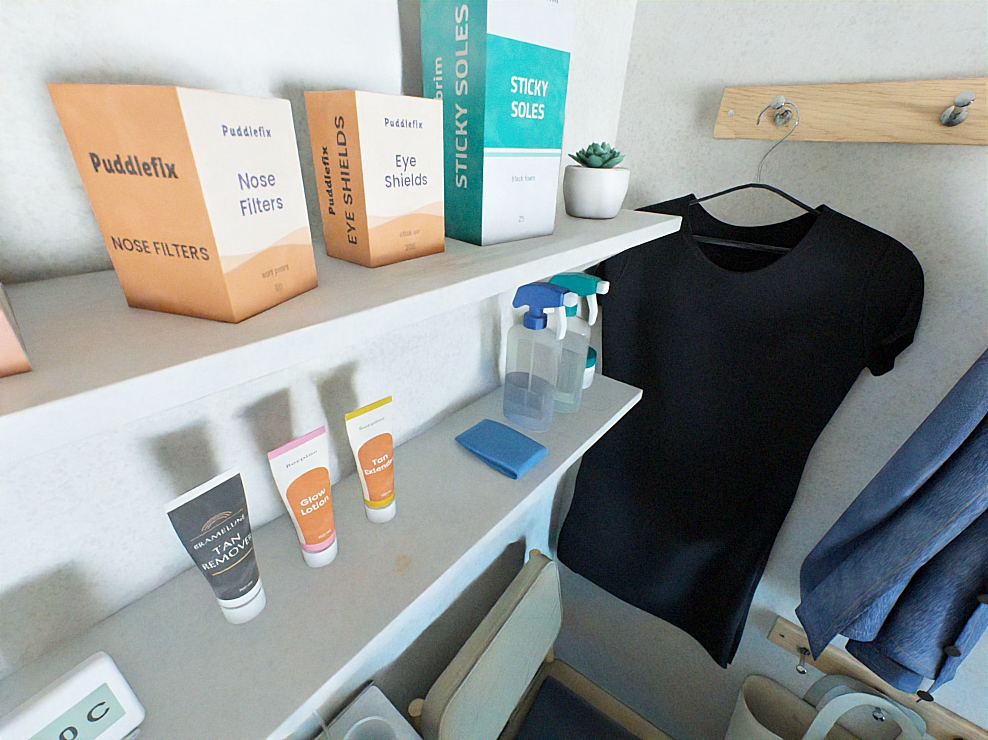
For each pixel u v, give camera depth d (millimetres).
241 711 341
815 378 702
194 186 211
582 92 703
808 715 978
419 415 650
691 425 859
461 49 380
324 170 344
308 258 292
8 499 324
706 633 1036
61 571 364
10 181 276
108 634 389
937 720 808
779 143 682
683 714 1241
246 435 450
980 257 591
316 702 358
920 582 628
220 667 368
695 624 1061
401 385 600
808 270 659
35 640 366
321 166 345
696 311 790
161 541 419
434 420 682
